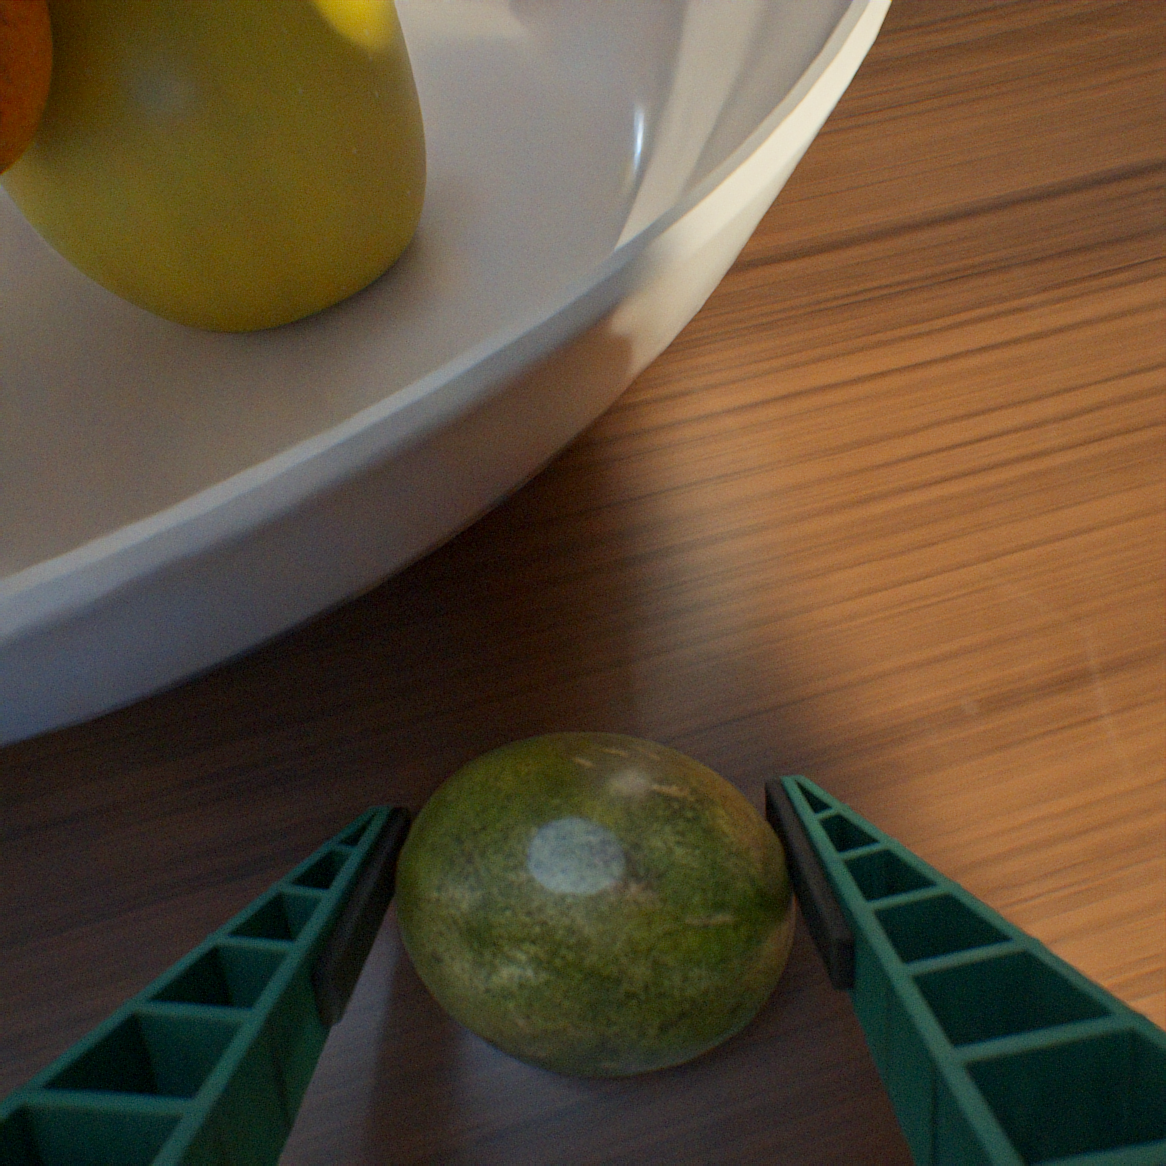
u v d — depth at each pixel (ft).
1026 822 0.367
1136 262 0.556
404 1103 0.322
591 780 0.270
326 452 0.202
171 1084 0.223
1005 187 0.605
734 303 0.553
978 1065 0.177
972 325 0.532
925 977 0.207
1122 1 0.730
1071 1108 0.186
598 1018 0.246
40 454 0.466
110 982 0.350
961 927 0.238
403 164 0.466
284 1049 0.220
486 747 0.397
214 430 0.465
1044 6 0.734
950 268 0.562
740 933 0.255
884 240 0.580
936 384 0.507
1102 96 0.659
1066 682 0.401
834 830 0.301
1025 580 0.431
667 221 0.243
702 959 0.248
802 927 0.348
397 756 0.397
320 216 0.438
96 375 0.502
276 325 0.498
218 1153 0.184
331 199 0.436
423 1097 0.323
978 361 0.515
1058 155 0.622
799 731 0.394
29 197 0.422
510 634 0.429
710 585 0.439
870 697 0.401
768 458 0.482
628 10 0.623
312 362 0.492
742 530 0.456
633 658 0.418
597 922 0.244
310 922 0.255
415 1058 0.330
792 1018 0.331
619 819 0.258
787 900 0.276
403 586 0.447
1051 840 0.362
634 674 0.414
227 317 0.474
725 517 0.461
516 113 0.613
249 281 0.452
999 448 0.478
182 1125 0.178
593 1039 0.250
